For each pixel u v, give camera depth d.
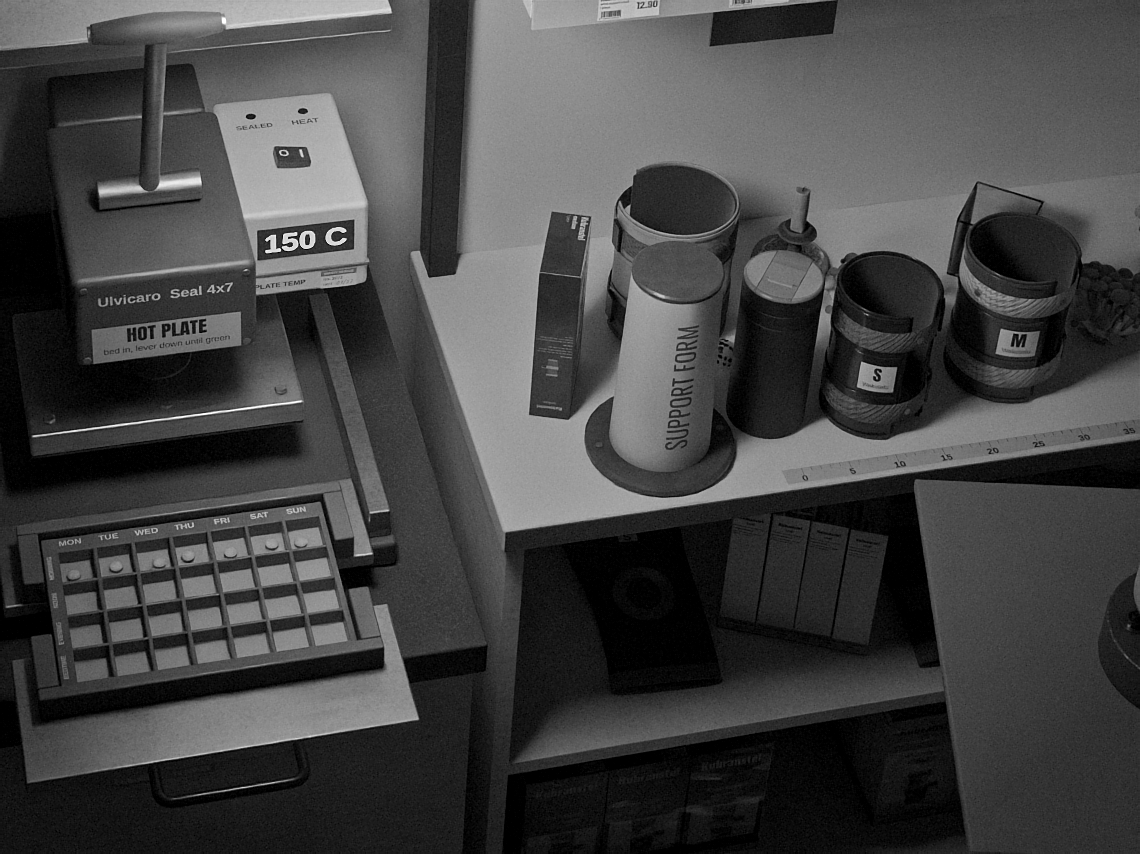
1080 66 2.952
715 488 2.609
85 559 2.347
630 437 2.597
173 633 2.266
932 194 3.009
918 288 2.670
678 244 2.550
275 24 2.369
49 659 2.224
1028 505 2.570
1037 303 2.654
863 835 3.186
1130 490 2.595
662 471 2.606
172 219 2.351
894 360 2.615
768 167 2.921
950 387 2.751
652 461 2.600
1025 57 2.923
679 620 2.946
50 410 2.403
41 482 2.450
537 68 2.757
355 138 2.773
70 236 2.324
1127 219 3.000
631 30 2.760
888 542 3.063
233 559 2.340
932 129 2.950
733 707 2.872
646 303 2.502
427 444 2.950
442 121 2.722
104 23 2.124
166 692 2.221
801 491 2.618
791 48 2.829
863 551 2.853
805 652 2.943
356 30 2.396
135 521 2.364
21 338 2.480
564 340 2.615
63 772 2.161
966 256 2.689
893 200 2.999
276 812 2.441
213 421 2.418
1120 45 2.948
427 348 2.890
